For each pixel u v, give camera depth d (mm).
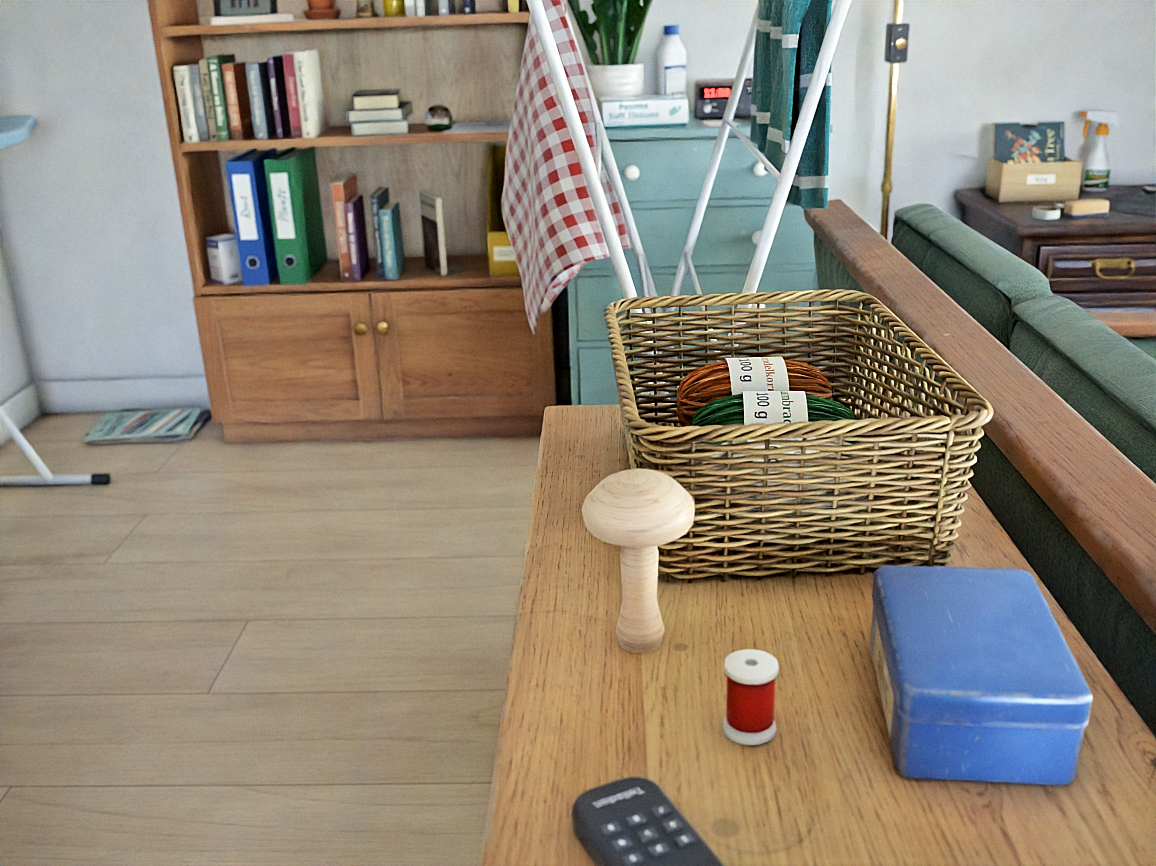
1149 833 518
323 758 1773
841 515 726
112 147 3036
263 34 2899
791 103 1325
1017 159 2869
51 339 3246
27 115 2734
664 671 657
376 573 2336
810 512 725
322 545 2463
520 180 1545
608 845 501
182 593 2283
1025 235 2555
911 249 1616
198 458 2955
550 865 514
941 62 2911
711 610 719
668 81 2848
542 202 1434
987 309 1321
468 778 1717
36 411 3284
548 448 981
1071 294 2624
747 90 2687
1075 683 538
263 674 2000
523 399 2942
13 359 3184
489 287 3141
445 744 1797
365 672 1996
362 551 2431
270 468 2876
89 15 2909
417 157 3010
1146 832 519
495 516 2571
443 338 2892
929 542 787
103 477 2801
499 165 2991
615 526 627
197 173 2860
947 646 572
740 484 709
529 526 843
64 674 2018
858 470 710
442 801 1670
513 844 528
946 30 2881
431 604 2211
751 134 1633
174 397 3293
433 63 2919
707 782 564
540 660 672
